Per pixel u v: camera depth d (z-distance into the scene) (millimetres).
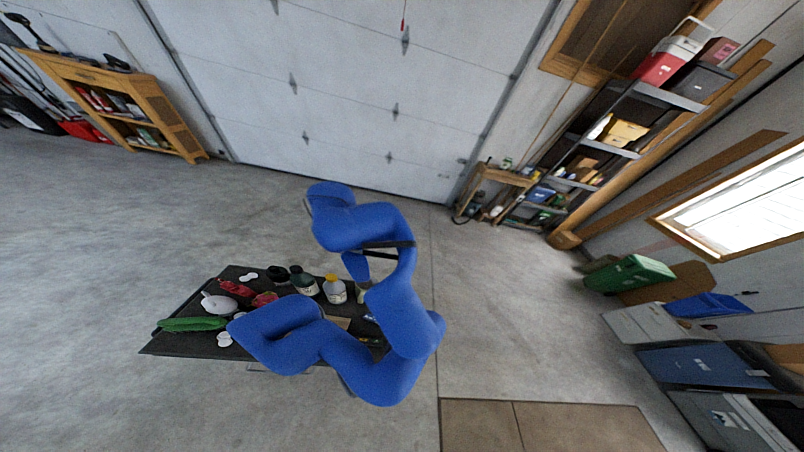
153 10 1596
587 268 2695
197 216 1911
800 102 1627
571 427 1305
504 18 1536
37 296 1179
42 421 864
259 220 2062
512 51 1689
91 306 1203
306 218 2255
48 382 948
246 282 708
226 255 1671
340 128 2306
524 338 1739
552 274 2546
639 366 1799
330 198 249
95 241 1504
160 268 1466
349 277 1792
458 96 1981
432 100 2021
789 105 1672
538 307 2056
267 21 1615
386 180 2900
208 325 554
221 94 2074
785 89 1706
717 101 1883
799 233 1512
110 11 1636
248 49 1765
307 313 378
